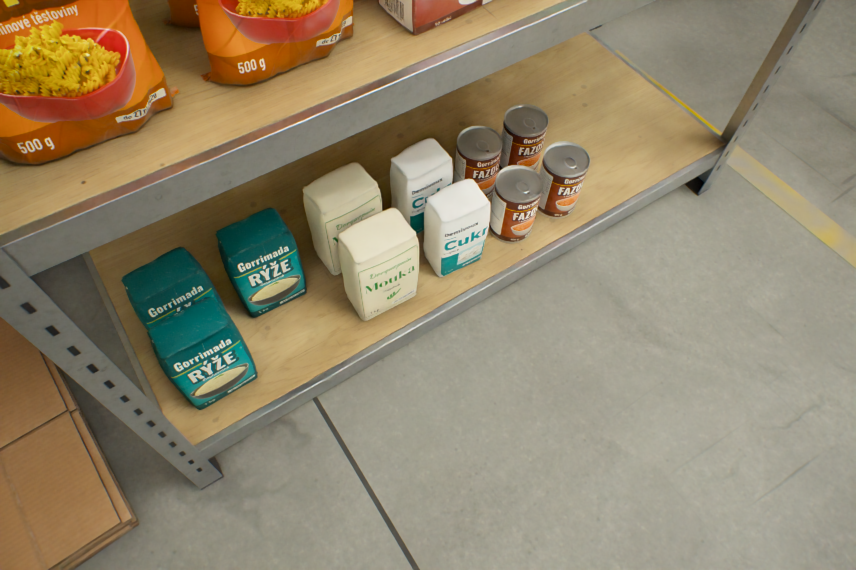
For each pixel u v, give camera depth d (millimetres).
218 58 506
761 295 1133
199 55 554
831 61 1489
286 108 520
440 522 912
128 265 1000
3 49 400
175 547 888
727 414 1010
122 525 859
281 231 836
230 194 1083
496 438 981
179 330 750
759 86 1069
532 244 1037
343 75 543
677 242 1194
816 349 1077
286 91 531
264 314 956
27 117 448
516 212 968
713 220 1225
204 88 531
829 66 1479
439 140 1162
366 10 594
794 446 984
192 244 1024
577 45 1318
